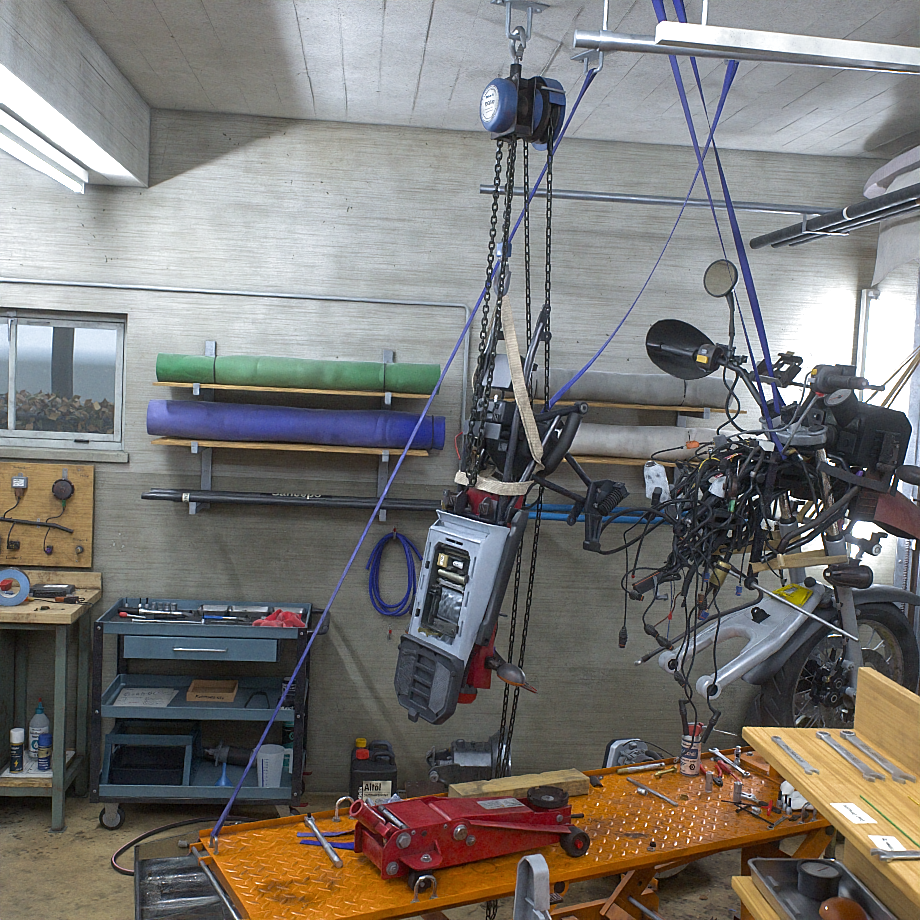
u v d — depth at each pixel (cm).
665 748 489.3
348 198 458.4
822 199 475.8
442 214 462.3
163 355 440.1
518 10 306.7
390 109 430.1
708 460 330.4
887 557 491.3
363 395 430.5
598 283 470.3
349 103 423.7
